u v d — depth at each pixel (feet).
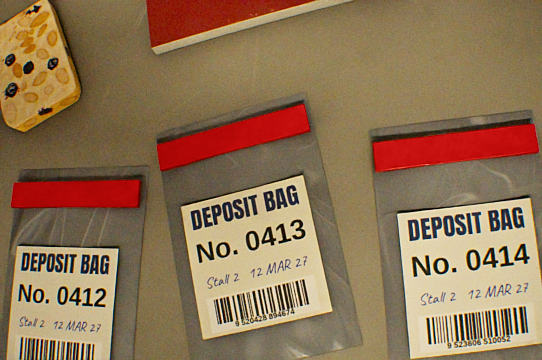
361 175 1.402
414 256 1.303
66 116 1.603
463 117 1.387
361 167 1.407
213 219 1.414
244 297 1.354
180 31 1.550
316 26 1.520
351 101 1.451
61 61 1.593
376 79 1.453
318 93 1.473
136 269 1.449
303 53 1.508
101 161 1.546
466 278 1.269
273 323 1.327
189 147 1.472
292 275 1.346
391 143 1.375
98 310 1.415
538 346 1.213
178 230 1.446
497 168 1.321
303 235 1.363
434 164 1.348
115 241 1.462
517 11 1.424
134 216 1.479
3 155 1.616
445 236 1.300
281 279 1.348
